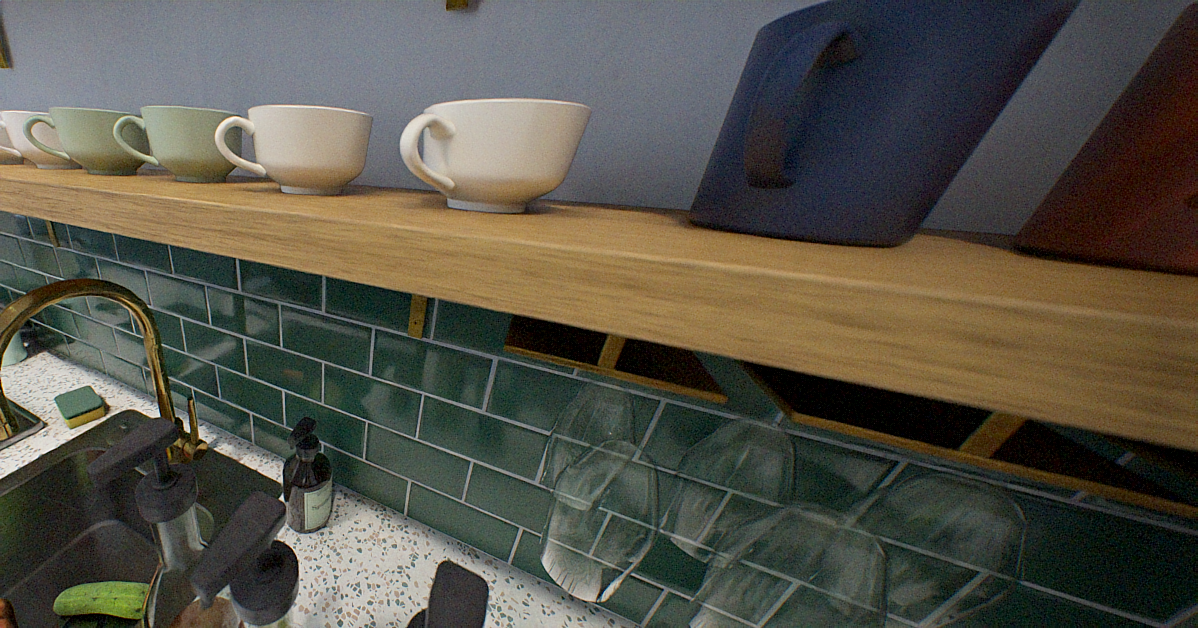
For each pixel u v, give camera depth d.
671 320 0.129
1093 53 0.197
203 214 0.217
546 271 0.142
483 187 0.205
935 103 0.134
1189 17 0.132
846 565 0.320
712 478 0.345
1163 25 0.187
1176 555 0.236
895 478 0.287
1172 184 0.130
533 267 0.144
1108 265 0.142
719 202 0.185
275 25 0.400
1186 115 0.128
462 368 0.428
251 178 0.440
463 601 0.143
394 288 0.175
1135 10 0.189
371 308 0.457
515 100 0.180
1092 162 0.147
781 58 0.140
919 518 0.287
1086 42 0.197
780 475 0.320
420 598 0.457
